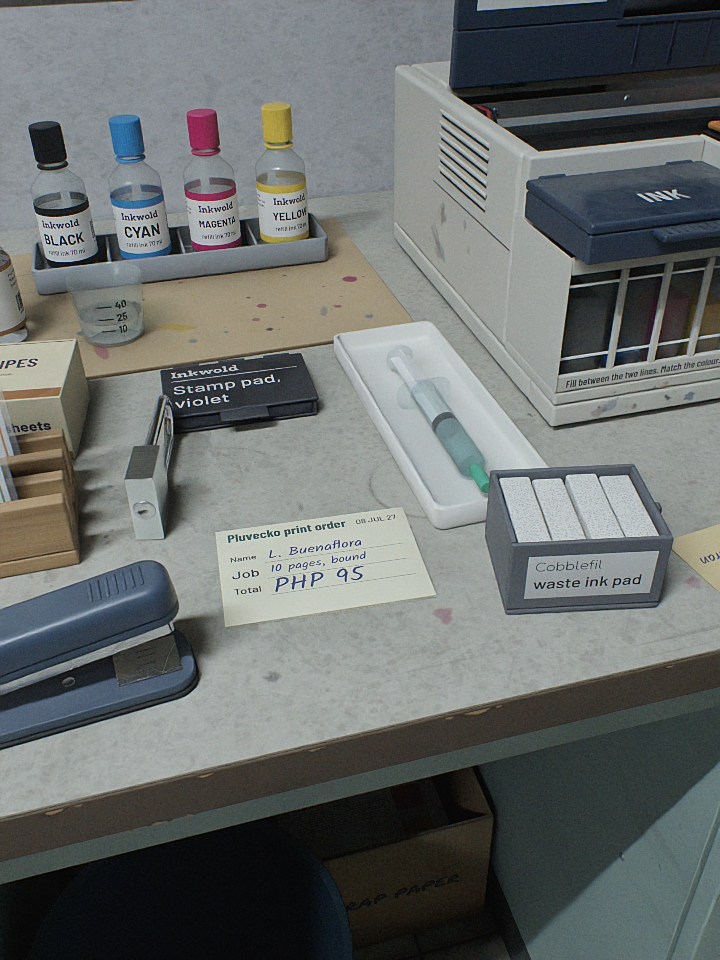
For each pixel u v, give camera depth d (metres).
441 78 0.684
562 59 0.672
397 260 0.789
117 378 0.627
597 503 0.433
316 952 0.905
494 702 0.390
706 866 0.587
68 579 0.458
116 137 0.703
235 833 0.888
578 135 0.702
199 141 0.719
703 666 0.413
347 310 0.702
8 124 0.817
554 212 0.501
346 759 0.382
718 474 0.521
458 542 0.476
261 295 0.727
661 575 0.421
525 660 0.408
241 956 0.997
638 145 0.540
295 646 0.418
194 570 0.462
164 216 0.746
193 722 0.383
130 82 0.824
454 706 0.387
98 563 0.468
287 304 0.713
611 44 0.674
